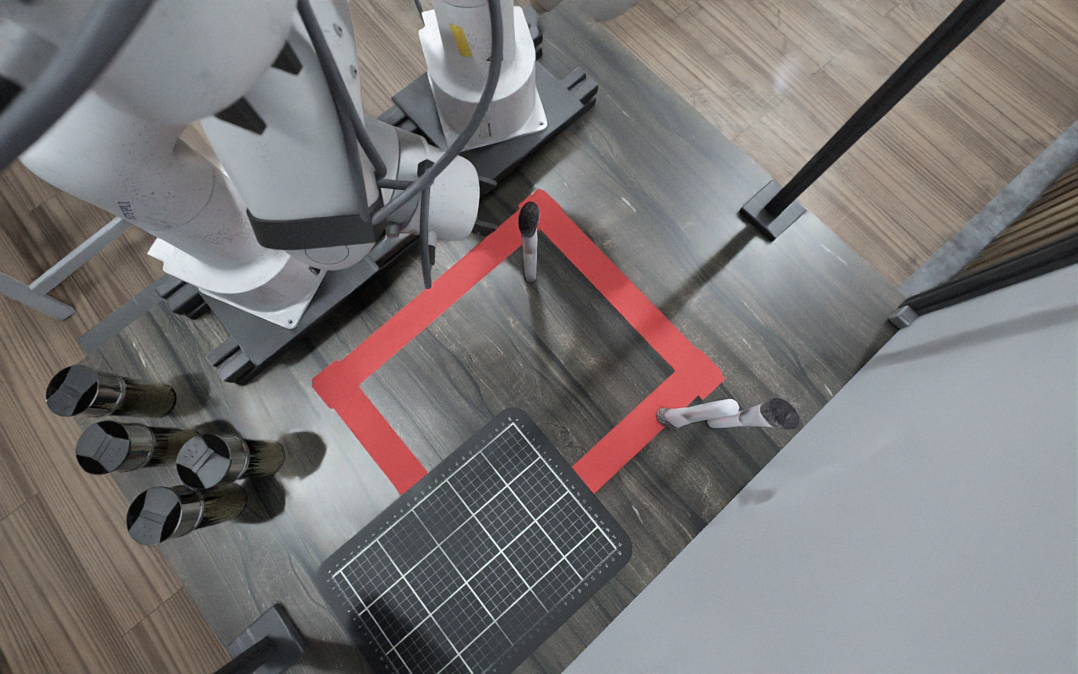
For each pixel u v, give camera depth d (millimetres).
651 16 1616
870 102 425
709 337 594
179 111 133
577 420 573
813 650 281
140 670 1190
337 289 564
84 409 468
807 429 554
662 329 597
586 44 693
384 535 544
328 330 601
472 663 514
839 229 1435
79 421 579
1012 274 466
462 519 547
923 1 1618
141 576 1239
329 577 534
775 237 611
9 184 1498
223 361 560
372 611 526
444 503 551
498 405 578
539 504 549
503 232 628
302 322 556
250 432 574
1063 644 189
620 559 535
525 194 641
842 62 1567
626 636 470
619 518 548
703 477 557
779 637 311
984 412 342
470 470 559
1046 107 1521
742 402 576
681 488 554
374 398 581
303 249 289
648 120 664
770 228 613
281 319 552
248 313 559
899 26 1596
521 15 559
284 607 530
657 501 551
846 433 473
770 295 605
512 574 533
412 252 624
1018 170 1473
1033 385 326
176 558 543
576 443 567
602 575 532
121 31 86
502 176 638
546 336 597
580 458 563
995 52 1570
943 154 1488
